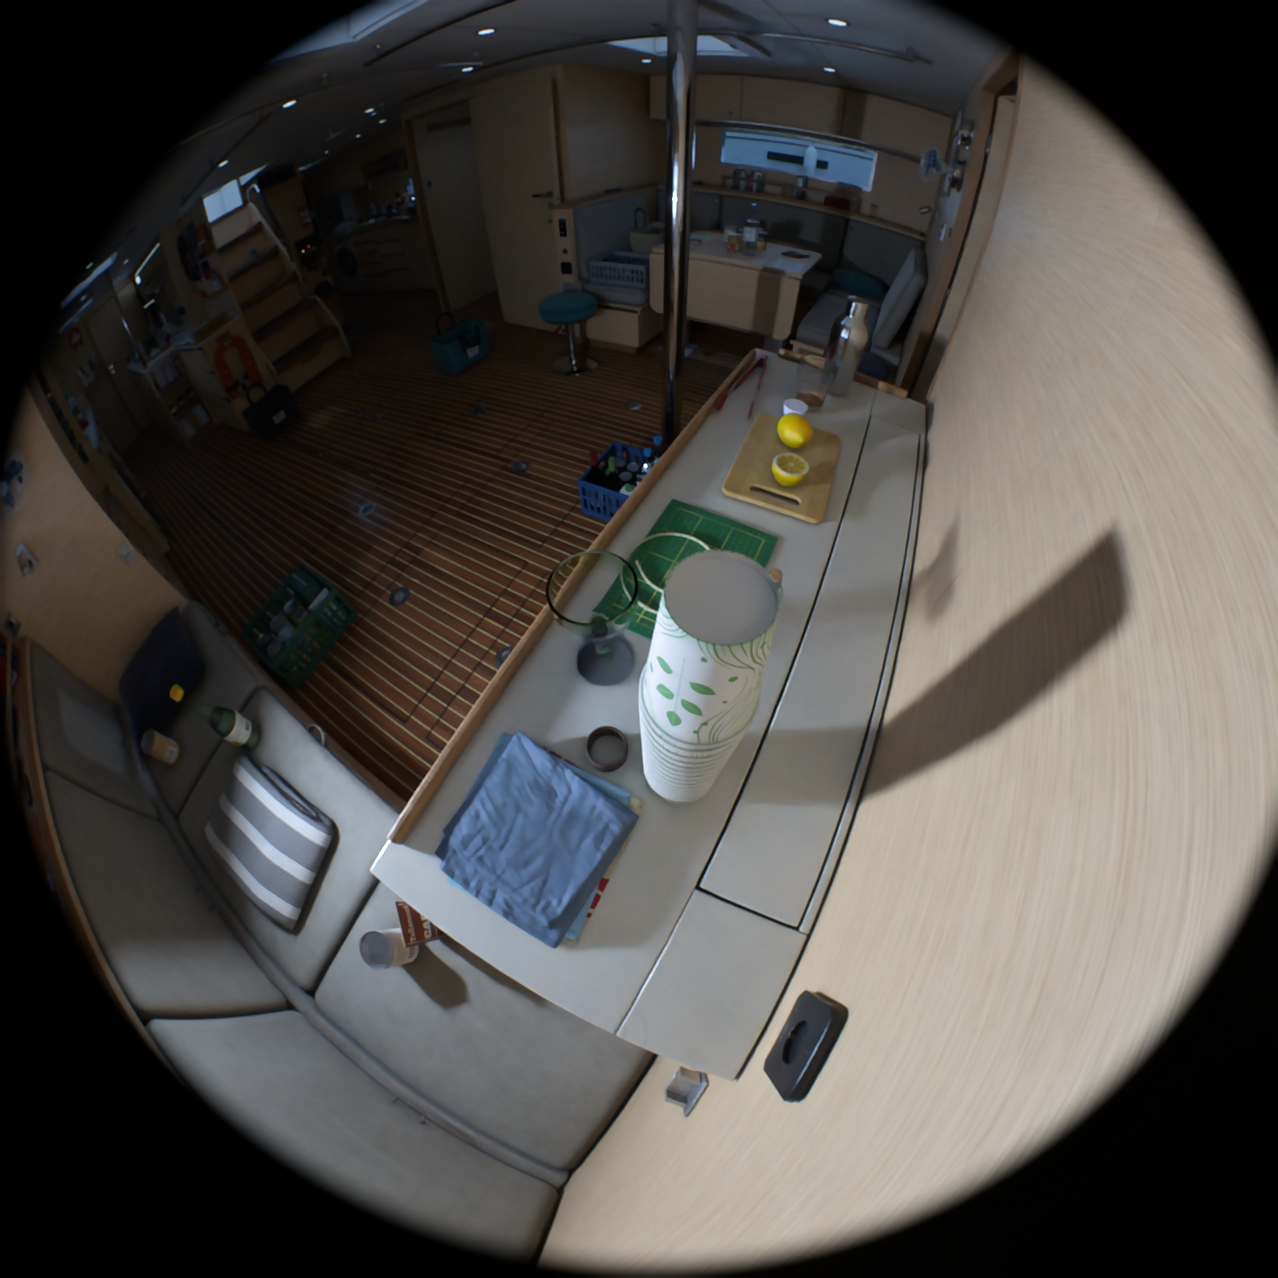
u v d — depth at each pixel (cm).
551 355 282.5
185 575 180.7
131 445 296.2
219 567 183.1
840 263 269.5
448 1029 59.6
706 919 39.5
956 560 46.1
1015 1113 5.9
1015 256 42.1
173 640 93.8
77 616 68.6
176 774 80.7
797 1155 14.2
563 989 35.2
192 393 239.1
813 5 43.7
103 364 208.6
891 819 35.8
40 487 43.6
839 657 55.8
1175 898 6.4
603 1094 54.2
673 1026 33.2
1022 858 16.9
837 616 59.2
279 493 213.0
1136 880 8.9
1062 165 21.4
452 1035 58.9
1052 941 11.6
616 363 273.5
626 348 279.9
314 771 87.0
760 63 133.4
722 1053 31.4
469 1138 44.7
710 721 24.6
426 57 77.1
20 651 39.5
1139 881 8.7
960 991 15.1
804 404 83.5
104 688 82.7
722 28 80.1
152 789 76.5
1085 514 21.8
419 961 66.9
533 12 56.1
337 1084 38.7
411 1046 56.0
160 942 34.9
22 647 41.2
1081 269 22.8
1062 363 27.6
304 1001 56.9
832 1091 17.6
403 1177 23.6
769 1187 12.7
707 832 44.5
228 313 199.8
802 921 39.2
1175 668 11.2
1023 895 15.3
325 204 358.3
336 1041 52.9
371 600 171.0
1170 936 5.6
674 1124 32.5
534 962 36.6
